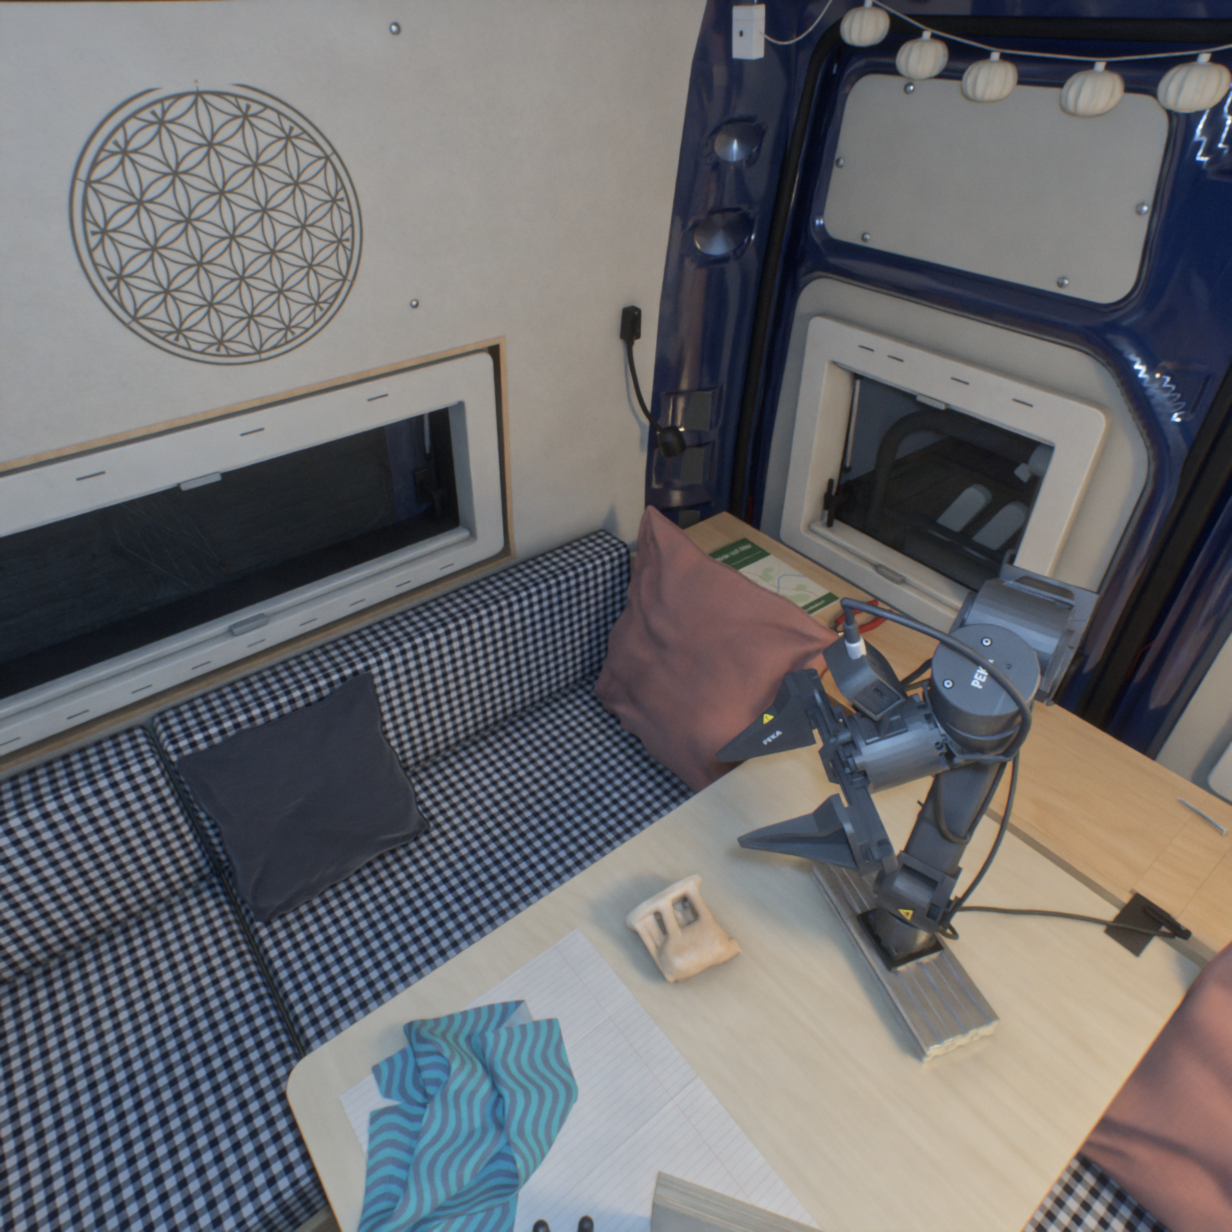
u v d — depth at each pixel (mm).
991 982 896
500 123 1019
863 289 1333
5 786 1076
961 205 1142
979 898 980
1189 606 1095
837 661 522
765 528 1750
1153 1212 886
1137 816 1076
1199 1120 846
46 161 766
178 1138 980
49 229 798
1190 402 1008
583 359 1347
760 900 979
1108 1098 802
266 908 1204
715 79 1158
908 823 1069
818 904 975
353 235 987
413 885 1258
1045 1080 815
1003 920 956
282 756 1184
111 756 1118
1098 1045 842
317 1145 771
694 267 1349
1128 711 1228
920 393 1303
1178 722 1187
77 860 1111
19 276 806
